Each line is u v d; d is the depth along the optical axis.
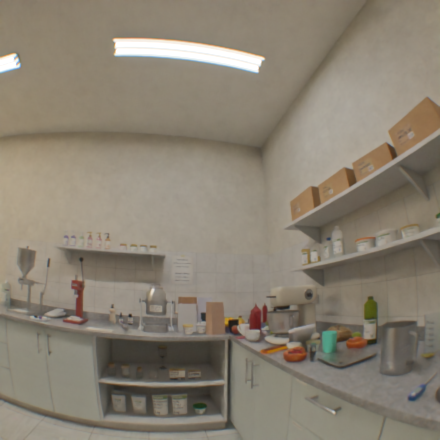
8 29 0.802
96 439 1.011
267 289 2.404
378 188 0.984
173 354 1.990
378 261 1.083
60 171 2.216
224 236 2.461
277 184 2.420
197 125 2.495
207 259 2.346
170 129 2.547
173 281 2.205
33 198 2.057
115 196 2.302
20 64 1.219
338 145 1.459
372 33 0.912
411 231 0.749
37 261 1.907
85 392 1.222
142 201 2.357
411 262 0.858
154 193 2.411
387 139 1.015
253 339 1.313
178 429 1.346
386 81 0.934
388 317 0.945
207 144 2.732
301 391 0.714
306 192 1.489
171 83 1.871
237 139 2.755
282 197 2.300
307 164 1.865
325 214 1.388
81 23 1.073
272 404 0.897
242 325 1.532
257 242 2.530
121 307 2.020
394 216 0.990
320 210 1.319
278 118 2.343
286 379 0.835
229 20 1.239
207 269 2.318
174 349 2.007
